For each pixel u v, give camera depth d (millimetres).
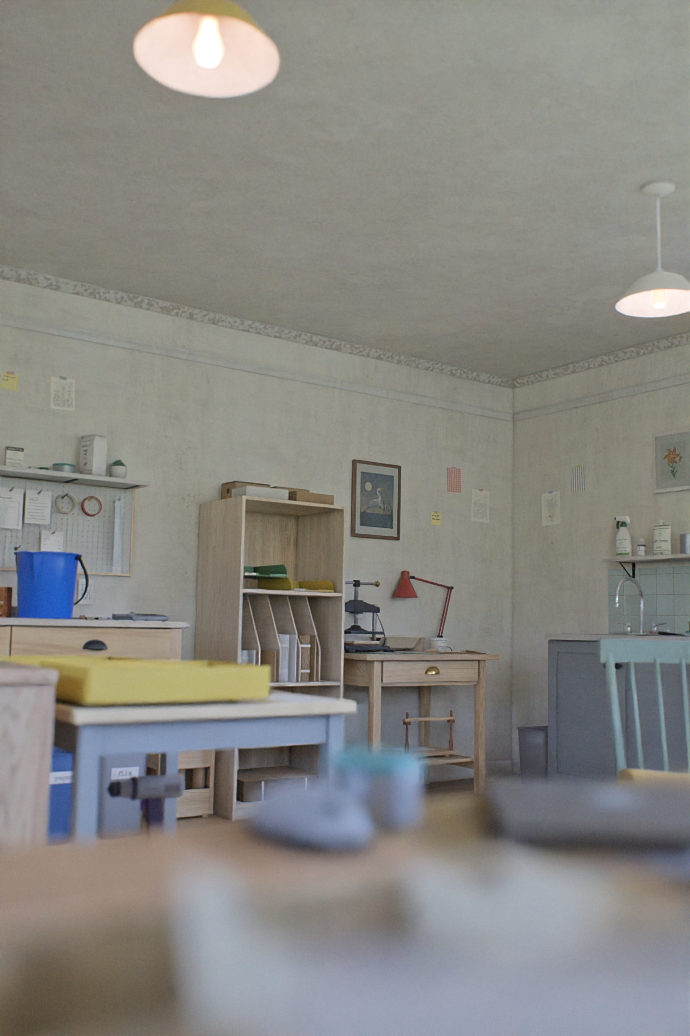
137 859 593
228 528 4730
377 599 5622
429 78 2882
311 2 2542
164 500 4904
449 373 6047
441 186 3586
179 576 4922
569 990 169
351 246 4170
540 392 6171
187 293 4809
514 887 362
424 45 2719
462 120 3117
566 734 5096
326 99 3009
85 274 4575
